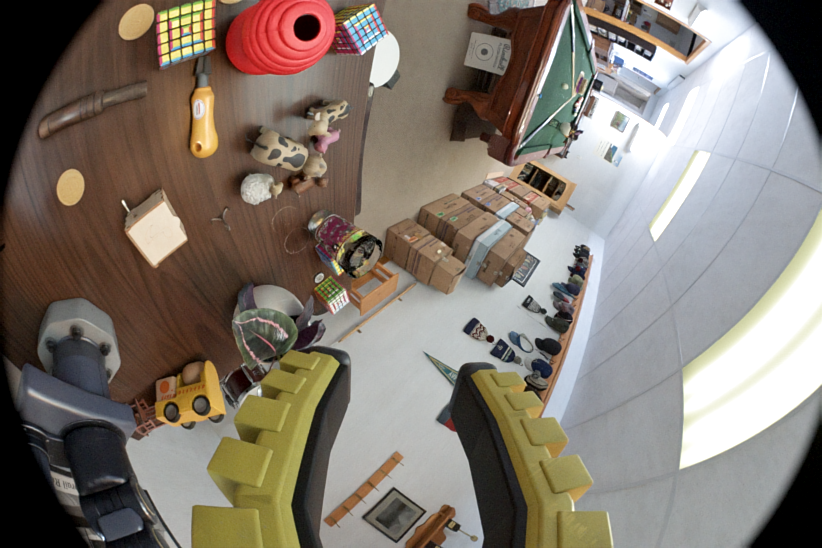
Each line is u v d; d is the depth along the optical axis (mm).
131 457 288
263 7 102
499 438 51
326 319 2016
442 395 1786
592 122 3505
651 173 2989
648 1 864
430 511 1180
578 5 725
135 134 134
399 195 2208
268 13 106
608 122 3297
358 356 1864
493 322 2370
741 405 315
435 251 2317
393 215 2335
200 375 359
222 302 403
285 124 313
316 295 652
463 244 2478
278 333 333
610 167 3722
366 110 593
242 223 358
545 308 2657
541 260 3291
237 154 281
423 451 1470
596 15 2088
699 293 925
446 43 1330
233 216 336
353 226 463
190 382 350
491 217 2790
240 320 259
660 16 2111
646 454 677
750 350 382
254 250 411
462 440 68
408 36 1101
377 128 1502
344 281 729
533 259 3236
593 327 2512
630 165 3423
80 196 96
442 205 2748
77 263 119
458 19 1203
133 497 70
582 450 1185
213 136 212
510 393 67
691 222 1296
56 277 86
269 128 296
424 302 2365
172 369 345
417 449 1474
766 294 365
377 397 1678
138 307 240
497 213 3065
